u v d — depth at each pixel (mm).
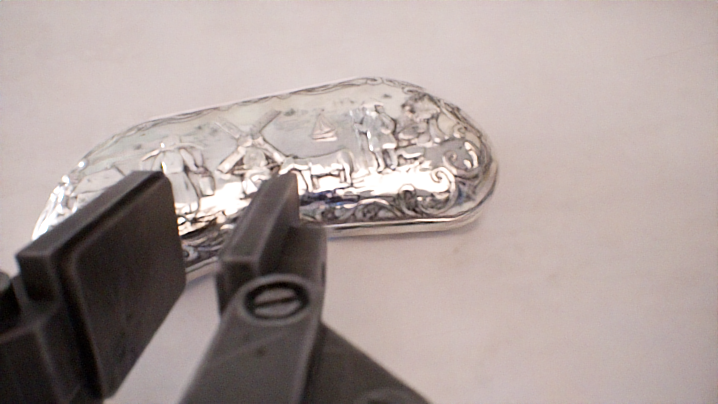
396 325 158
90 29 203
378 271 165
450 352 155
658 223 173
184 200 145
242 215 84
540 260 167
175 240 108
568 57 200
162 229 101
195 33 203
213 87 193
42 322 68
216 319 158
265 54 199
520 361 155
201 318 158
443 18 207
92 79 193
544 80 196
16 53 197
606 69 198
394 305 161
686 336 158
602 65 199
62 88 191
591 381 153
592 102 192
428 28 205
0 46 199
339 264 166
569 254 168
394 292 162
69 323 74
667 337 158
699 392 152
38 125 185
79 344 76
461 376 153
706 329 159
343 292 162
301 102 161
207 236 146
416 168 152
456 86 194
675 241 171
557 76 197
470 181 154
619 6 211
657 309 162
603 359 155
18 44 199
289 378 50
